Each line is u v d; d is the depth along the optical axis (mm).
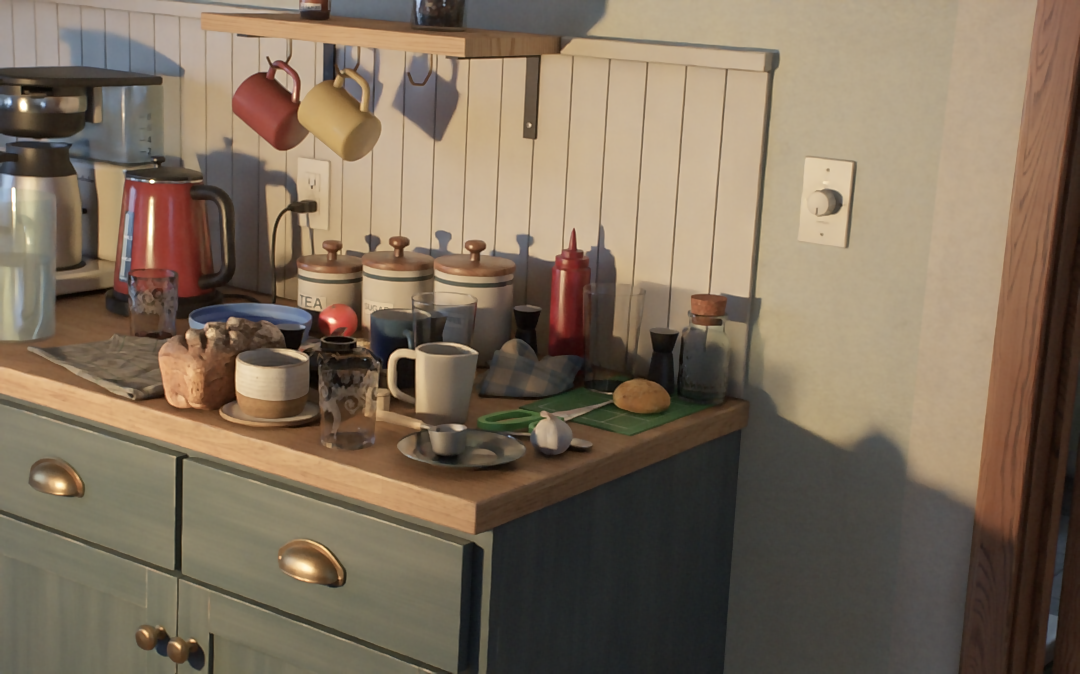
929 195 2075
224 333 2083
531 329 2371
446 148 2510
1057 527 2124
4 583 2375
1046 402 2043
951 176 2055
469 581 1863
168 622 2163
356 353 2141
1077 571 2174
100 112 2730
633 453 2038
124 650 2238
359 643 1966
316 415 2054
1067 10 1930
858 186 2129
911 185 2087
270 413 2035
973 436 2089
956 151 2046
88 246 2811
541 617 1950
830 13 2117
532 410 2156
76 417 2247
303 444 1968
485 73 2444
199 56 2796
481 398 2209
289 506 1998
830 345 2186
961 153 2043
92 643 2277
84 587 2269
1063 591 2187
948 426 2106
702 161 2247
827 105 2138
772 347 2238
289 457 1950
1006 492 2058
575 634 2019
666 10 2258
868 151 2114
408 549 1891
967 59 2022
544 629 1960
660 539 2151
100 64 2946
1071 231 2005
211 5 2745
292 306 2711
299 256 2730
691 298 2218
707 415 2183
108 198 2762
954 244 2065
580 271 2319
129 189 2570
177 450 2135
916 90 2065
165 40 2839
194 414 2070
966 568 2122
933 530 2140
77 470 2228
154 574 2166
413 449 1926
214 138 2806
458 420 2074
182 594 2139
